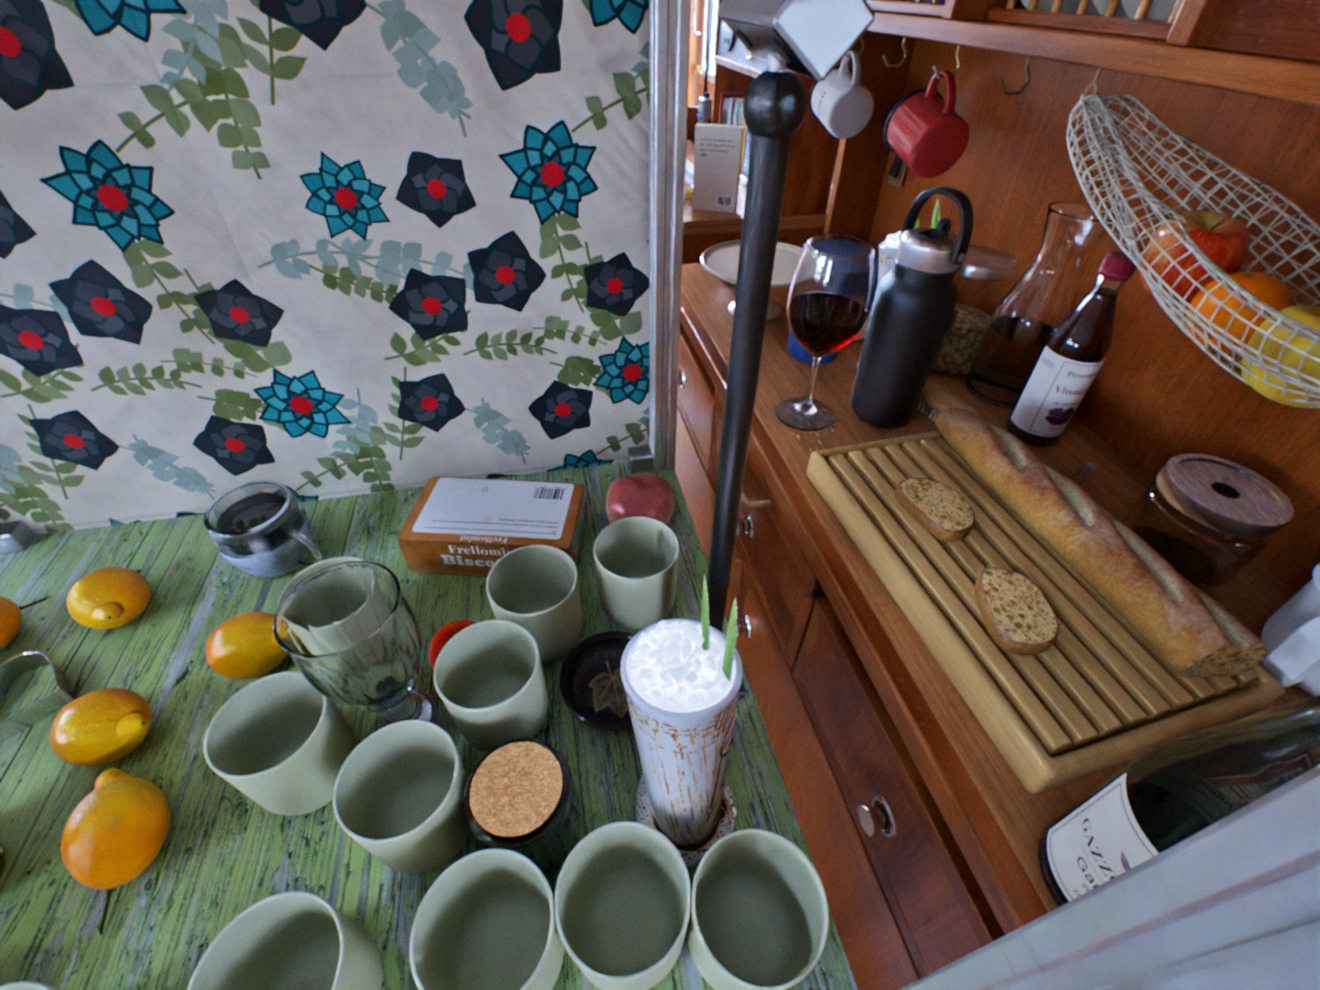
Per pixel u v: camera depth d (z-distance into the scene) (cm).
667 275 61.4
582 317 64.9
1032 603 48.4
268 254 54.0
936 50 93.9
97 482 65.3
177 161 47.8
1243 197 55.7
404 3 44.4
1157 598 45.7
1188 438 64.2
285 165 49.7
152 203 49.3
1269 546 57.7
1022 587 49.7
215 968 32.3
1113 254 60.1
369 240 55.1
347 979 32.1
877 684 50.5
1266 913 11.0
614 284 63.2
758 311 30.1
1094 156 53.9
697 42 249.7
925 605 50.4
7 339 53.6
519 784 39.7
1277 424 55.6
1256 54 36.3
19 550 65.8
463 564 63.2
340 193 52.0
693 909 33.8
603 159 54.8
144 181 48.2
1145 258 49.5
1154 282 45.9
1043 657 46.4
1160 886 12.6
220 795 46.8
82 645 56.9
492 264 59.1
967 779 42.6
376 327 60.7
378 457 71.3
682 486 125.5
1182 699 43.4
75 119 44.5
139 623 59.0
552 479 77.2
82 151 45.9
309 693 46.8
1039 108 76.8
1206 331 44.0
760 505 71.2
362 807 42.0
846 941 67.2
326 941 39.1
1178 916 12.3
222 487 69.3
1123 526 51.5
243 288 55.4
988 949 19.0
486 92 49.4
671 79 49.8
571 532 62.2
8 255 49.3
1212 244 45.0
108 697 47.1
